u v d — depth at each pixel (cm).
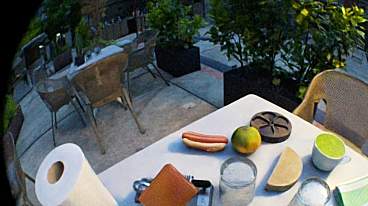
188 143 51.8
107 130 182.1
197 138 52.5
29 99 335.2
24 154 141.2
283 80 180.0
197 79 266.5
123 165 49.0
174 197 35.2
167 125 185.3
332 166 41.4
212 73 281.8
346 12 69.6
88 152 155.1
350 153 48.8
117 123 191.3
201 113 199.4
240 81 173.6
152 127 183.6
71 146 21.7
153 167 48.8
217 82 256.3
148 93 241.2
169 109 207.7
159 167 48.8
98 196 21.2
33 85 468.0
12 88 291.8
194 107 208.8
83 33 301.7
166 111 204.9
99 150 157.8
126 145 163.6
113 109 215.4
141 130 175.1
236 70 194.5
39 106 264.6
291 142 54.7
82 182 17.9
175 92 238.4
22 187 54.3
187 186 35.0
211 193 41.2
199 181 40.3
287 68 302.8
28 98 349.3
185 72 280.2
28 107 280.5
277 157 50.4
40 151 150.8
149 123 189.0
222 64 299.5
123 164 49.3
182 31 220.0
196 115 196.9
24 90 383.8
